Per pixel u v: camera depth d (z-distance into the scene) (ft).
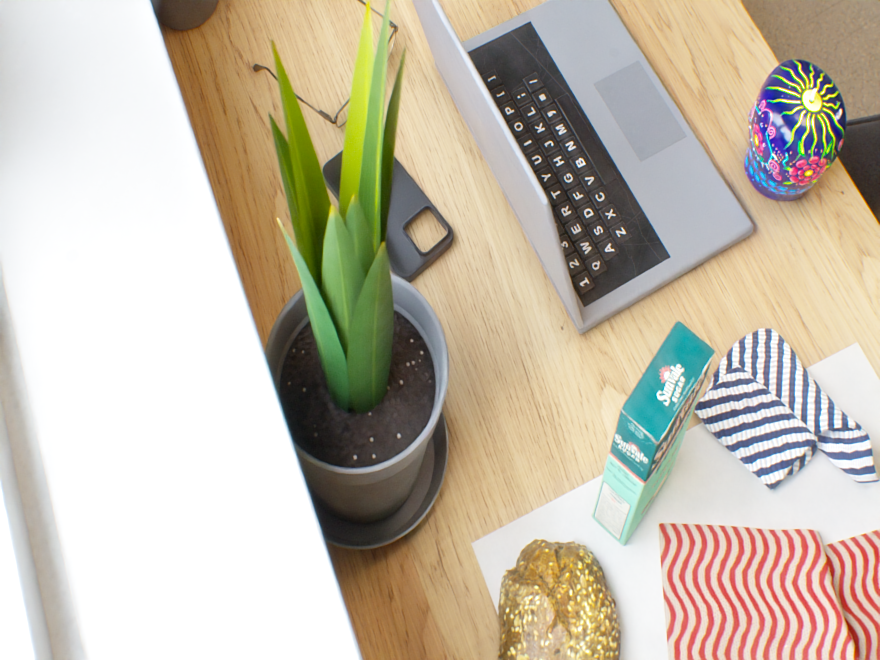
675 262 3.719
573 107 3.985
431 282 3.720
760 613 3.262
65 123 2.993
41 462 2.652
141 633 2.410
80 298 2.762
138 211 2.879
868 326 3.698
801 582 3.283
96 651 2.391
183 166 2.944
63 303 2.755
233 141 3.947
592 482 3.426
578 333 3.652
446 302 3.688
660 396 2.901
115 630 2.411
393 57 4.136
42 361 2.685
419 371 3.115
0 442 2.534
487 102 3.093
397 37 4.179
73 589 2.449
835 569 3.327
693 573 3.307
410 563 3.299
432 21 3.488
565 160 3.882
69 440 2.598
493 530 3.351
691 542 3.349
